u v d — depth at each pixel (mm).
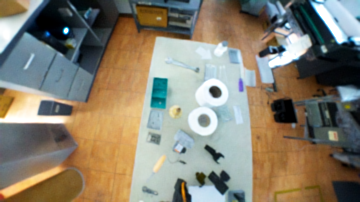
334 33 832
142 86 1382
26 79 570
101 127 1196
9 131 605
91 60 1325
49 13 857
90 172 1048
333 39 825
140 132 482
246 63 1642
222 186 362
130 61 1475
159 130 471
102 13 1264
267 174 1181
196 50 641
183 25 1494
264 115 1408
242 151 492
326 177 1205
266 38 1886
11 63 483
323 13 935
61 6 798
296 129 1389
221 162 471
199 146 485
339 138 780
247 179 456
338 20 929
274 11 1871
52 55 728
